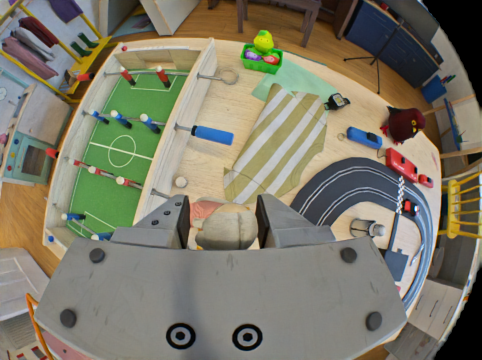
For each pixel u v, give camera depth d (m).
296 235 0.068
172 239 0.073
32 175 0.968
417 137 0.314
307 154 0.378
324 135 0.376
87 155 0.430
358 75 0.902
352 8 0.519
